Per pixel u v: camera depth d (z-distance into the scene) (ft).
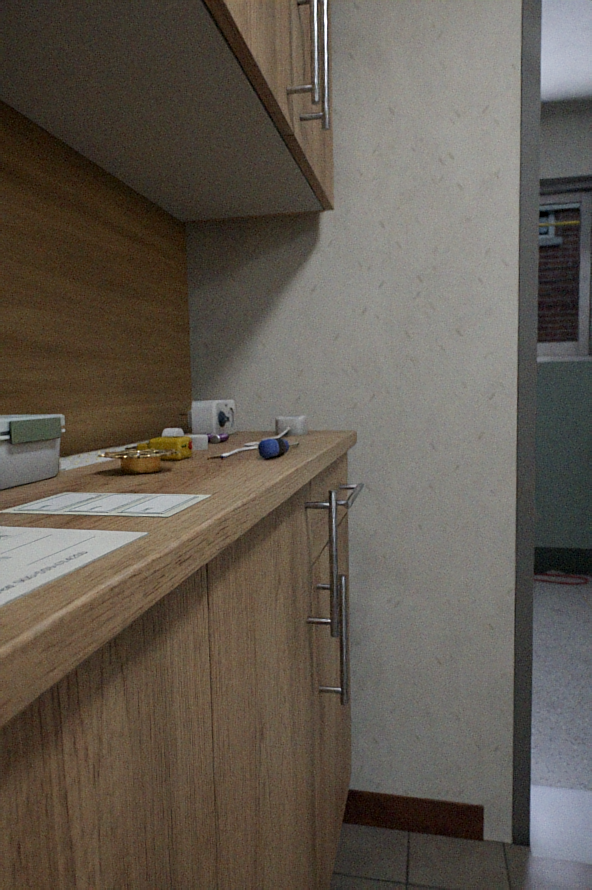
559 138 9.713
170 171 3.192
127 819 1.087
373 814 4.454
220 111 2.519
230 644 1.658
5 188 2.401
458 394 4.075
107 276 3.167
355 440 3.993
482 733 4.250
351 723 4.447
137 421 3.492
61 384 2.766
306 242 4.196
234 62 2.145
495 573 4.131
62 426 2.774
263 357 4.335
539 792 4.765
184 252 4.173
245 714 1.793
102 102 2.420
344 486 3.699
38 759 0.839
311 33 2.576
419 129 3.974
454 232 3.987
